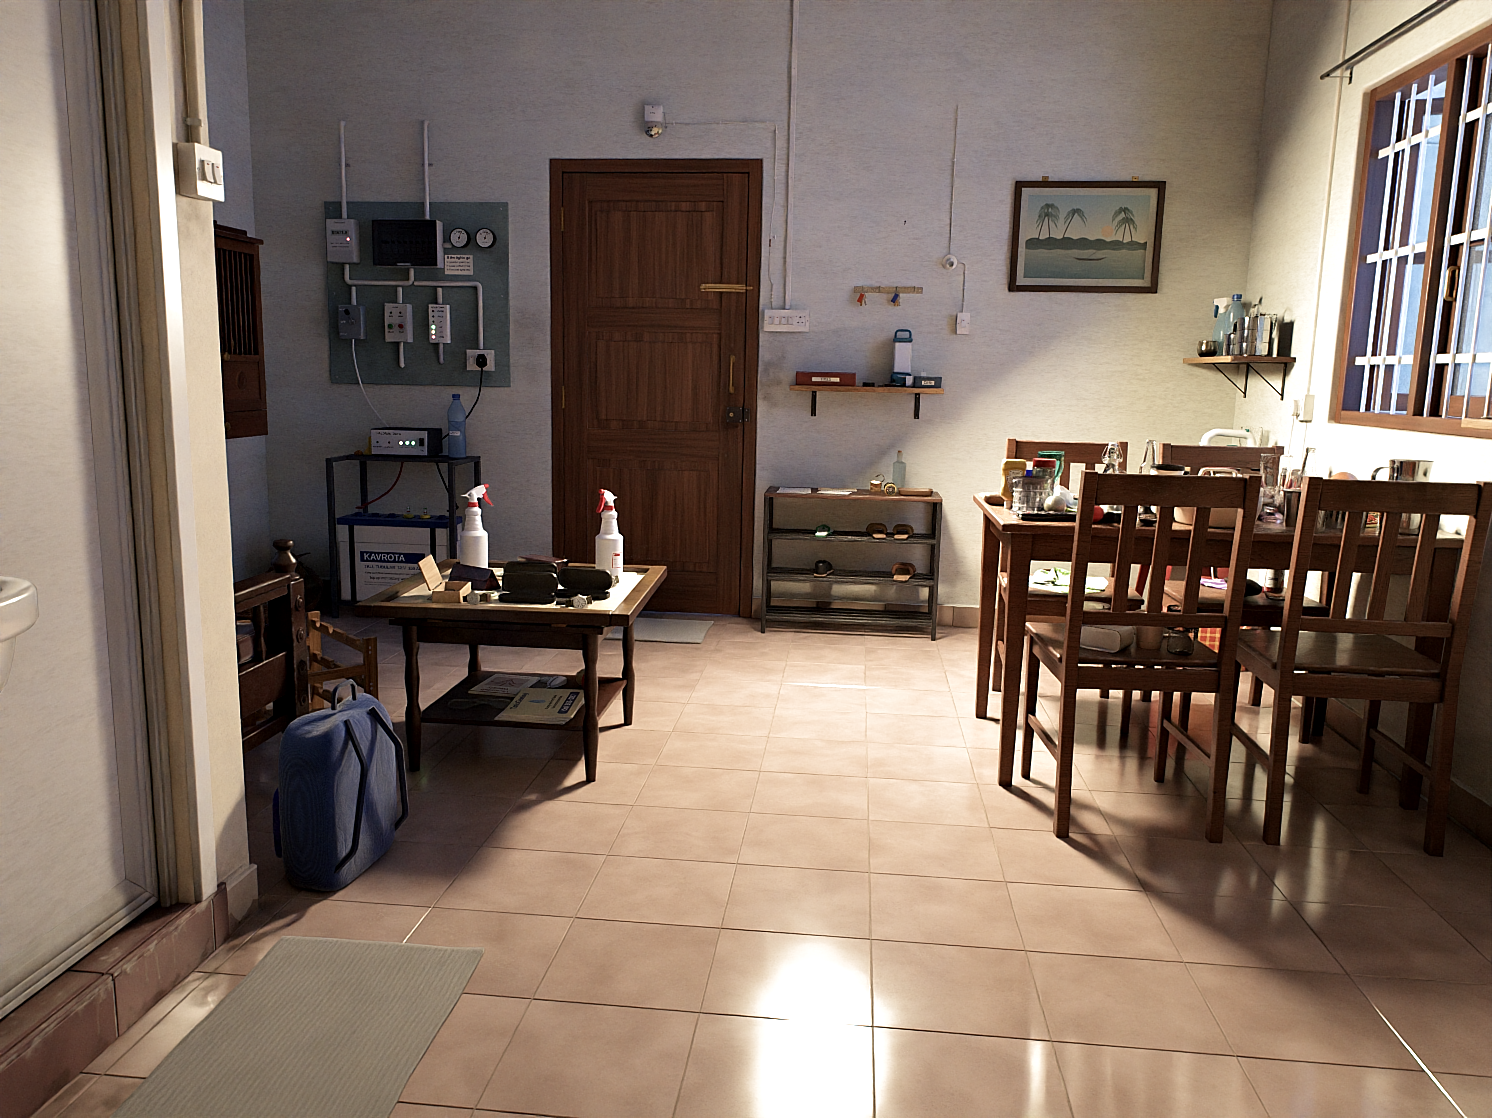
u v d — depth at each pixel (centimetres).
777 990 206.9
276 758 322.2
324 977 206.9
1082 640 286.2
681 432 508.8
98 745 191.3
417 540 490.6
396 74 496.0
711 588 519.3
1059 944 225.9
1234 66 458.7
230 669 220.3
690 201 491.8
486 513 524.7
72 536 183.0
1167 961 220.4
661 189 492.1
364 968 210.1
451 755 327.7
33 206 171.6
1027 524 295.9
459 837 271.0
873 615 496.7
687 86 483.4
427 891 242.8
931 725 365.2
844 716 372.8
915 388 474.3
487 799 295.0
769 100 480.7
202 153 198.5
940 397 493.3
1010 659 305.7
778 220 488.5
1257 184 463.5
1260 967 218.7
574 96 489.2
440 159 500.0
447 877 249.7
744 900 241.8
